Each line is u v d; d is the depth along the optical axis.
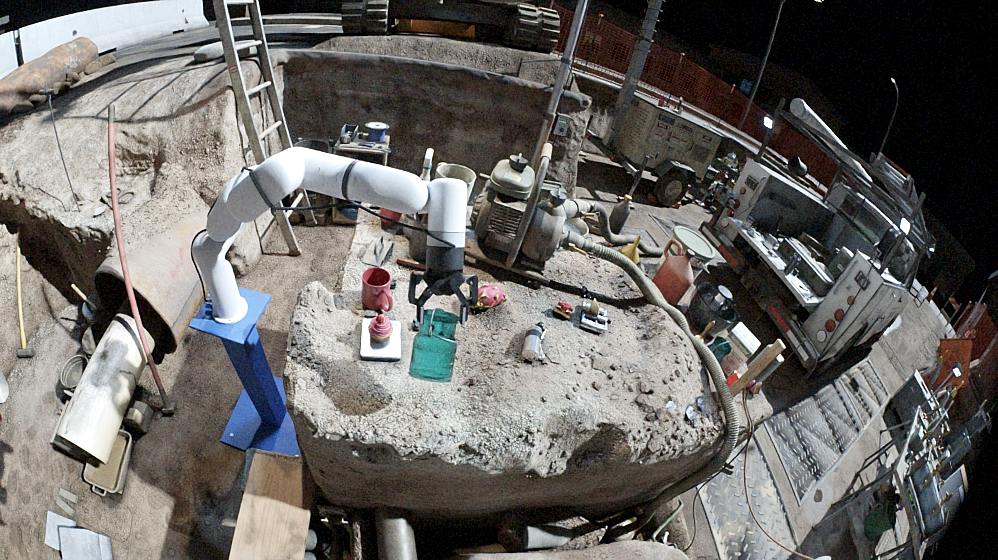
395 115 2.840
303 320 0.851
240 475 1.225
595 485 0.900
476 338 0.979
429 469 0.737
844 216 2.668
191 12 5.540
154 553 0.763
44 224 1.346
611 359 0.974
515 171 1.091
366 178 0.610
